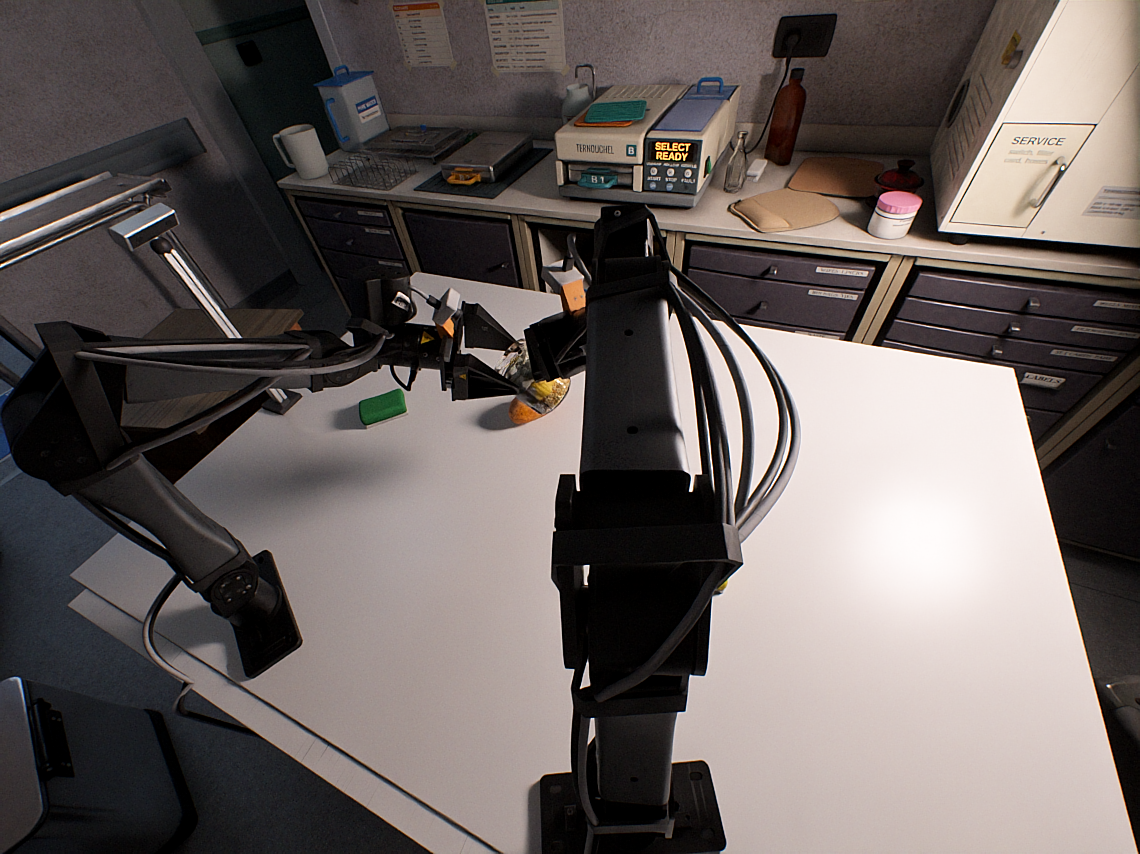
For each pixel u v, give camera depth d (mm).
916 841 465
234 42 2350
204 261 2476
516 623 645
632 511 243
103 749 1087
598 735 350
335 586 710
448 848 498
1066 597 599
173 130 2201
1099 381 1043
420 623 659
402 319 611
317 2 1659
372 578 712
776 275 1136
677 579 254
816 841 472
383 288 578
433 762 548
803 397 871
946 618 596
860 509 708
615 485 255
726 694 564
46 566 1736
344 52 1756
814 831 477
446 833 506
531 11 1411
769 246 1100
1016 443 759
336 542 761
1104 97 728
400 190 1474
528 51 1491
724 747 530
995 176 844
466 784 531
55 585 1678
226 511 827
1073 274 902
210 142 2365
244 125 2484
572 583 237
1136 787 613
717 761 522
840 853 464
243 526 801
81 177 1963
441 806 520
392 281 577
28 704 1006
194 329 1297
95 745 1076
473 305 675
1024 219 870
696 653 243
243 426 971
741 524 216
